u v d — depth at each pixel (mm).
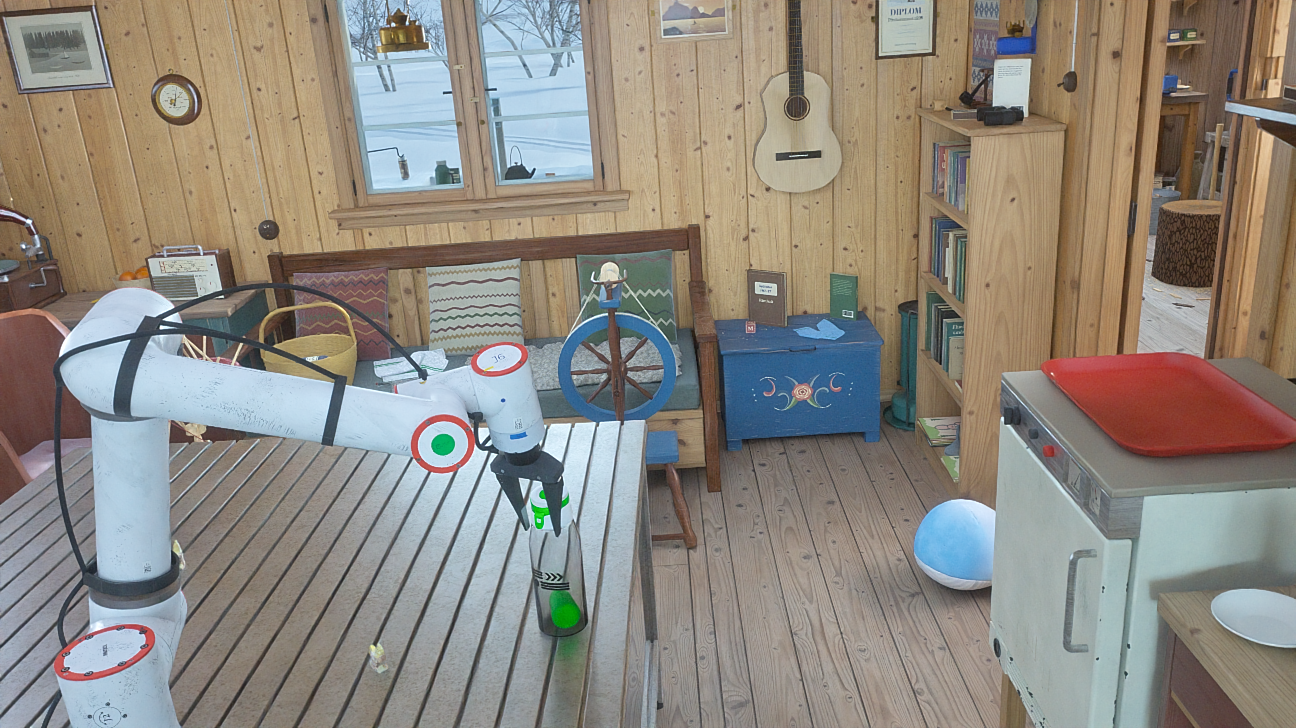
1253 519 1610
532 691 1543
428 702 1535
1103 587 1652
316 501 2197
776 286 4241
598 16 4058
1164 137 7709
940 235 3720
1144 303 5669
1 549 2087
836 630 3011
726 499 3828
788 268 4415
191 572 1948
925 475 3903
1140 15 2894
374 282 4279
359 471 2327
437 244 4324
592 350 3476
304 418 1251
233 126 4211
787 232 4363
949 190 3592
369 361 4263
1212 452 1671
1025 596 2023
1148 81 2977
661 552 3498
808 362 4094
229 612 1806
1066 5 3126
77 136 4223
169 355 1226
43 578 1975
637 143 4238
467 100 4179
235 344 3922
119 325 1228
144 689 1302
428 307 4470
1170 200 6939
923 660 2852
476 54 4121
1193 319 5366
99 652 1309
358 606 1805
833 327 4229
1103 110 2980
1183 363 2027
